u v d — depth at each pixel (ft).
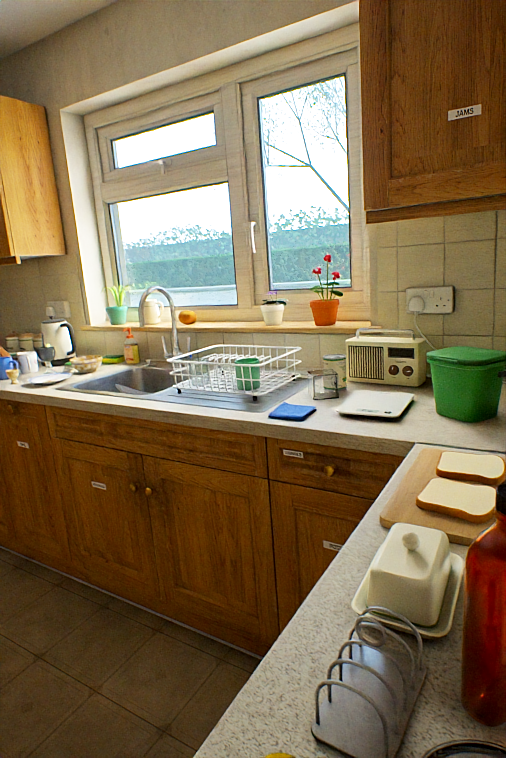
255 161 6.551
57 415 6.104
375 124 4.189
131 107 7.345
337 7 5.098
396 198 4.237
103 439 5.687
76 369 7.019
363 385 5.234
